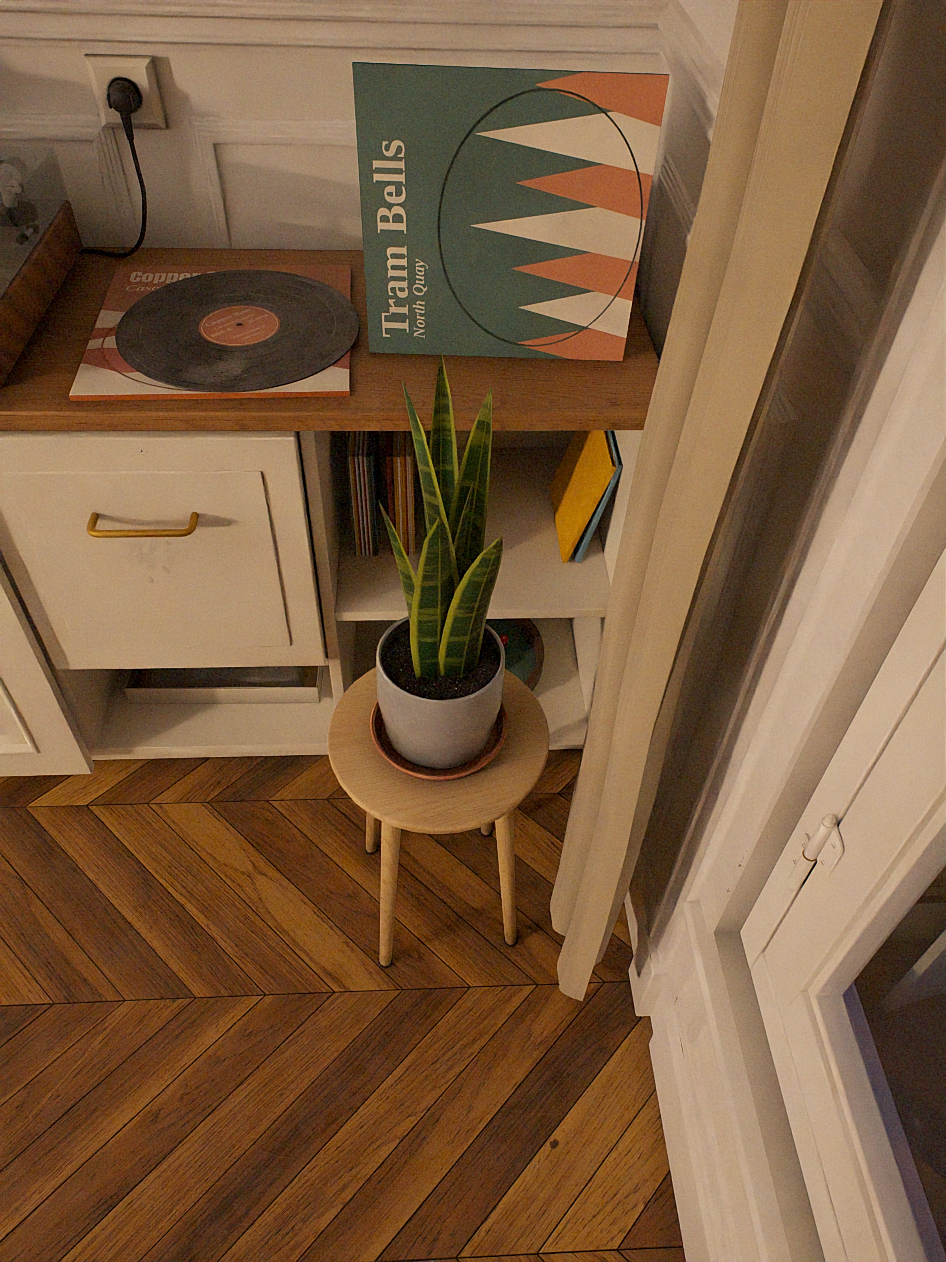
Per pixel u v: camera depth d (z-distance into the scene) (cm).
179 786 158.7
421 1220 116.7
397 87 94.0
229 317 118.4
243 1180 119.1
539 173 99.9
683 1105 115.4
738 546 92.8
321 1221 116.3
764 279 53.3
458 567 95.7
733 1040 98.4
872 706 74.2
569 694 163.7
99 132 123.7
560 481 148.0
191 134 124.8
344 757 112.9
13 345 107.0
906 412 61.1
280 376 109.6
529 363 115.1
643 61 121.6
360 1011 133.9
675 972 120.7
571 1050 131.1
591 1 115.7
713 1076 107.3
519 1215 117.4
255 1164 120.3
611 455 130.3
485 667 106.6
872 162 66.9
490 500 150.4
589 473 135.9
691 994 115.7
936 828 66.8
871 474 65.2
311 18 114.5
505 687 121.2
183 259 130.7
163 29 115.7
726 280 57.2
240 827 153.6
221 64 119.5
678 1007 121.6
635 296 127.7
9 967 136.7
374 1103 125.7
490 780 111.3
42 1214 116.0
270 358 112.2
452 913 144.5
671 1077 120.0
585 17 115.8
